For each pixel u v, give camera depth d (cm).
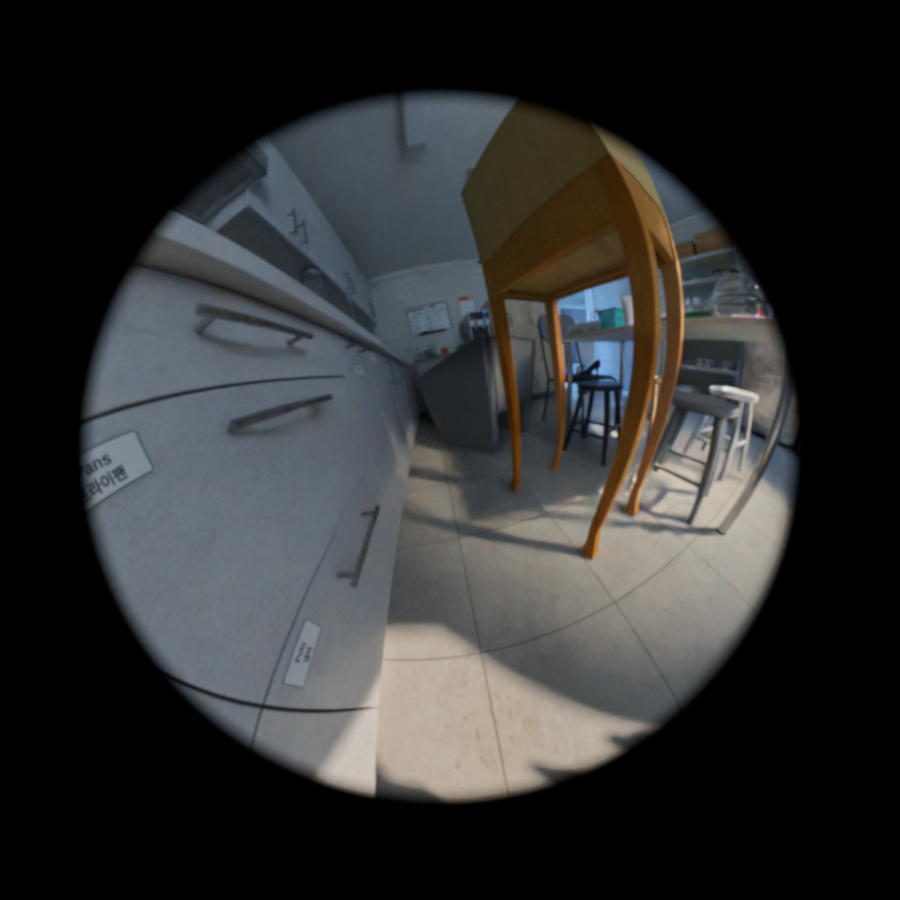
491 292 48.2
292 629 12.0
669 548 30.4
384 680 24.0
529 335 204.9
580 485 72.2
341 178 43.4
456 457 129.7
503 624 33.7
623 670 13.2
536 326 199.7
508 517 68.6
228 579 8.5
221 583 7.7
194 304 6.9
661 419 32.9
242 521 12.2
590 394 89.8
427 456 142.1
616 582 31.8
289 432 22.1
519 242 29.4
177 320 5.7
